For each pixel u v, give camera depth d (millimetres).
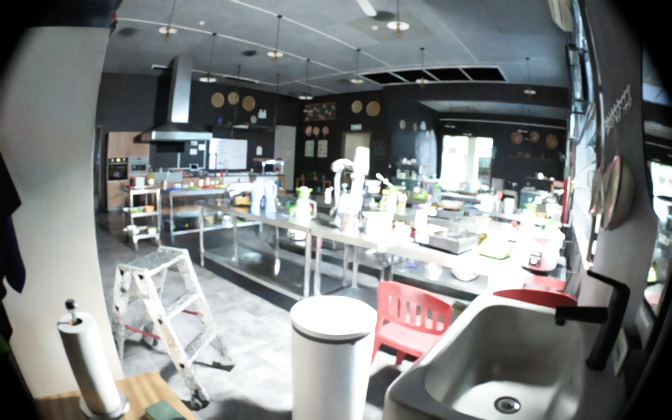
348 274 3903
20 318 445
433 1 3743
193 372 1444
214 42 5804
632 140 563
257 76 8924
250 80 9249
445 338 574
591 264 1134
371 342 1277
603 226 653
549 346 631
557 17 1937
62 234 546
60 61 460
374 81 8992
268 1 4106
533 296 1047
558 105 6261
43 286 506
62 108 499
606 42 717
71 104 515
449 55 5984
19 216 448
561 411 386
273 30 5356
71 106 516
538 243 1464
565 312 439
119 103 7208
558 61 4653
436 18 4311
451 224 3015
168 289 2999
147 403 595
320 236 2434
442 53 5940
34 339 472
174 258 1662
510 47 4771
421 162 12126
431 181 11850
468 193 8607
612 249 761
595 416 267
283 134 13157
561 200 5254
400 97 9196
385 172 10323
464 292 3368
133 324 1701
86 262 601
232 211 3156
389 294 1562
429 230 2077
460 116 12418
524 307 696
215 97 9603
